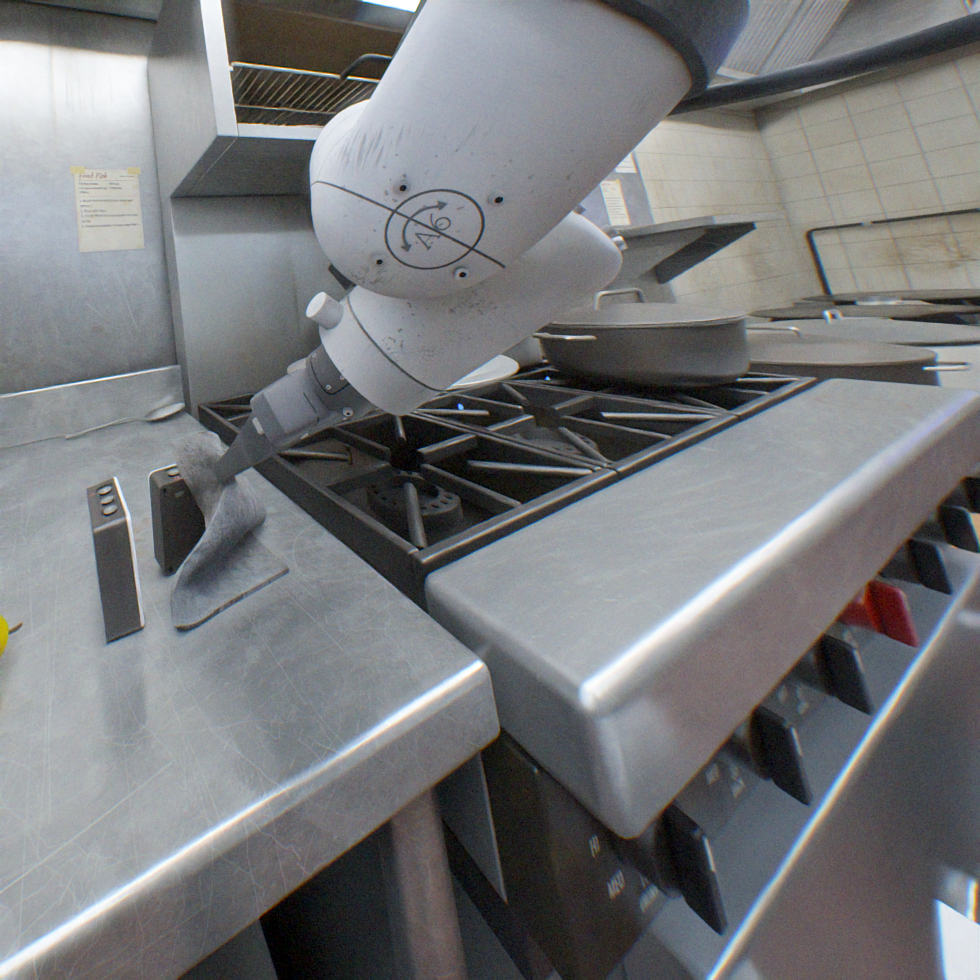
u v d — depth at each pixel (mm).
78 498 479
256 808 170
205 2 644
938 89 1985
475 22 98
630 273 1557
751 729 257
